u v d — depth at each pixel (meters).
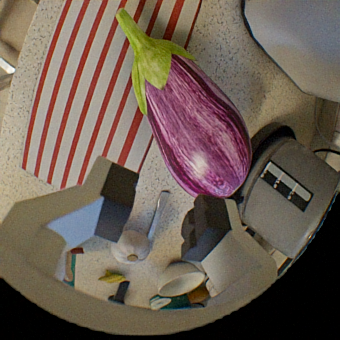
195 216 0.058
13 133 0.222
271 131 0.261
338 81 0.140
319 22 0.120
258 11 0.215
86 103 0.233
